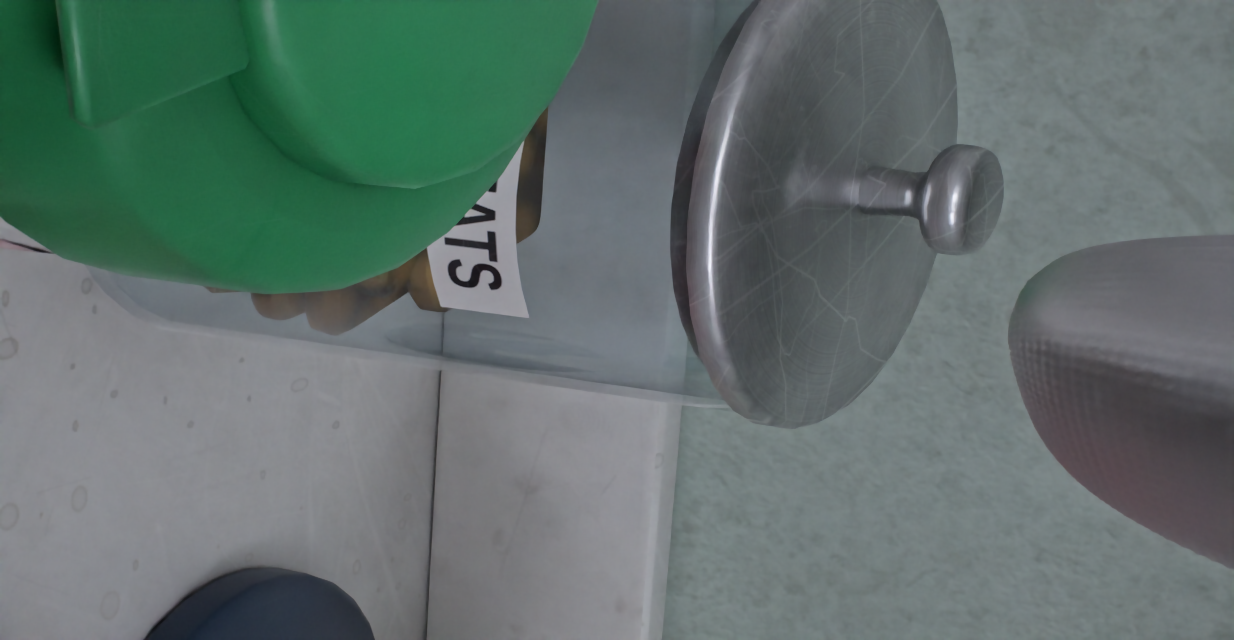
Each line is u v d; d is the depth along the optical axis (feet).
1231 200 2.040
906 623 2.227
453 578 2.339
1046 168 2.097
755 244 1.635
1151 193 2.066
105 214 0.979
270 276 1.039
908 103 1.788
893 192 1.730
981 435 2.165
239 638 2.024
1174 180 2.056
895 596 2.226
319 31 0.966
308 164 1.017
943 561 2.201
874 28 1.726
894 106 1.767
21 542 1.849
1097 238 2.092
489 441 2.295
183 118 0.954
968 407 2.165
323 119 0.982
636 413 2.231
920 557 2.209
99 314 1.881
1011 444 2.156
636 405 2.230
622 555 2.264
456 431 2.307
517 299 1.687
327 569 2.209
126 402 1.928
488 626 2.334
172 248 0.994
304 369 2.124
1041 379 0.511
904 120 1.786
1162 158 2.057
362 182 1.031
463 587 2.337
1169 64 2.039
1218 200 2.045
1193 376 0.473
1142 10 2.039
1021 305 0.520
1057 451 0.525
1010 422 2.153
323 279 1.069
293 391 2.116
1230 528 0.486
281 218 1.018
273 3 0.942
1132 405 0.487
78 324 1.862
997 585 2.186
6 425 1.813
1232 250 0.494
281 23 0.948
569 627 2.300
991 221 1.736
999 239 2.125
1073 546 2.151
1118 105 2.062
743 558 2.277
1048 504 2.153
